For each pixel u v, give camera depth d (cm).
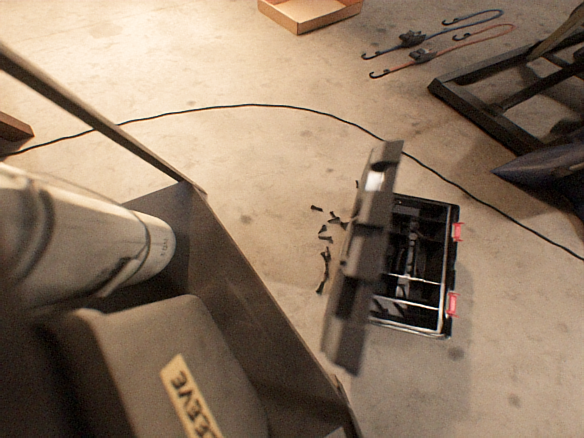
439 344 50.5
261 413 34.8
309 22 89.4
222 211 62.0
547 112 78.1
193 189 53.7
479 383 47.8
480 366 49.0
